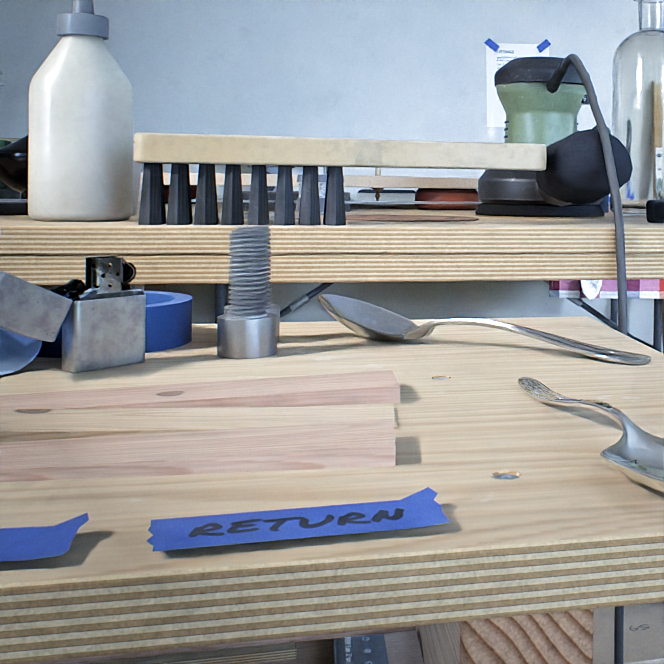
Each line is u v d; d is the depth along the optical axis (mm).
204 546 242
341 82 3191
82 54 704
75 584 226
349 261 682
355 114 3203
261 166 692
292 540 253
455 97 3283
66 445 325
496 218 893
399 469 317
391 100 3231
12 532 249
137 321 489
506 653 272
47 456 312
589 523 269
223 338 509
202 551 245
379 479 306
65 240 636
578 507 282
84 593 227
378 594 243
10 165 1081
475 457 332
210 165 683
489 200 919
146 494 288
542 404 413
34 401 392
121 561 238
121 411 372
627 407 410
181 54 3069
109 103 709
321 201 884
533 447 346
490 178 917
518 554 252
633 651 1140
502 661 272
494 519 271
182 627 232
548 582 254
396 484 301
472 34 3294
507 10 3323
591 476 312
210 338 571
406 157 723
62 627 226
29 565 234
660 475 309
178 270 654
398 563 245
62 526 252
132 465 305
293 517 264
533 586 253
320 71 3174
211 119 3094
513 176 902
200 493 290
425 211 1073
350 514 267
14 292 437
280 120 3145
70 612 226
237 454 311
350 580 242
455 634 280
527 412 398
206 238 657
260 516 264
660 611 1248
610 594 258
